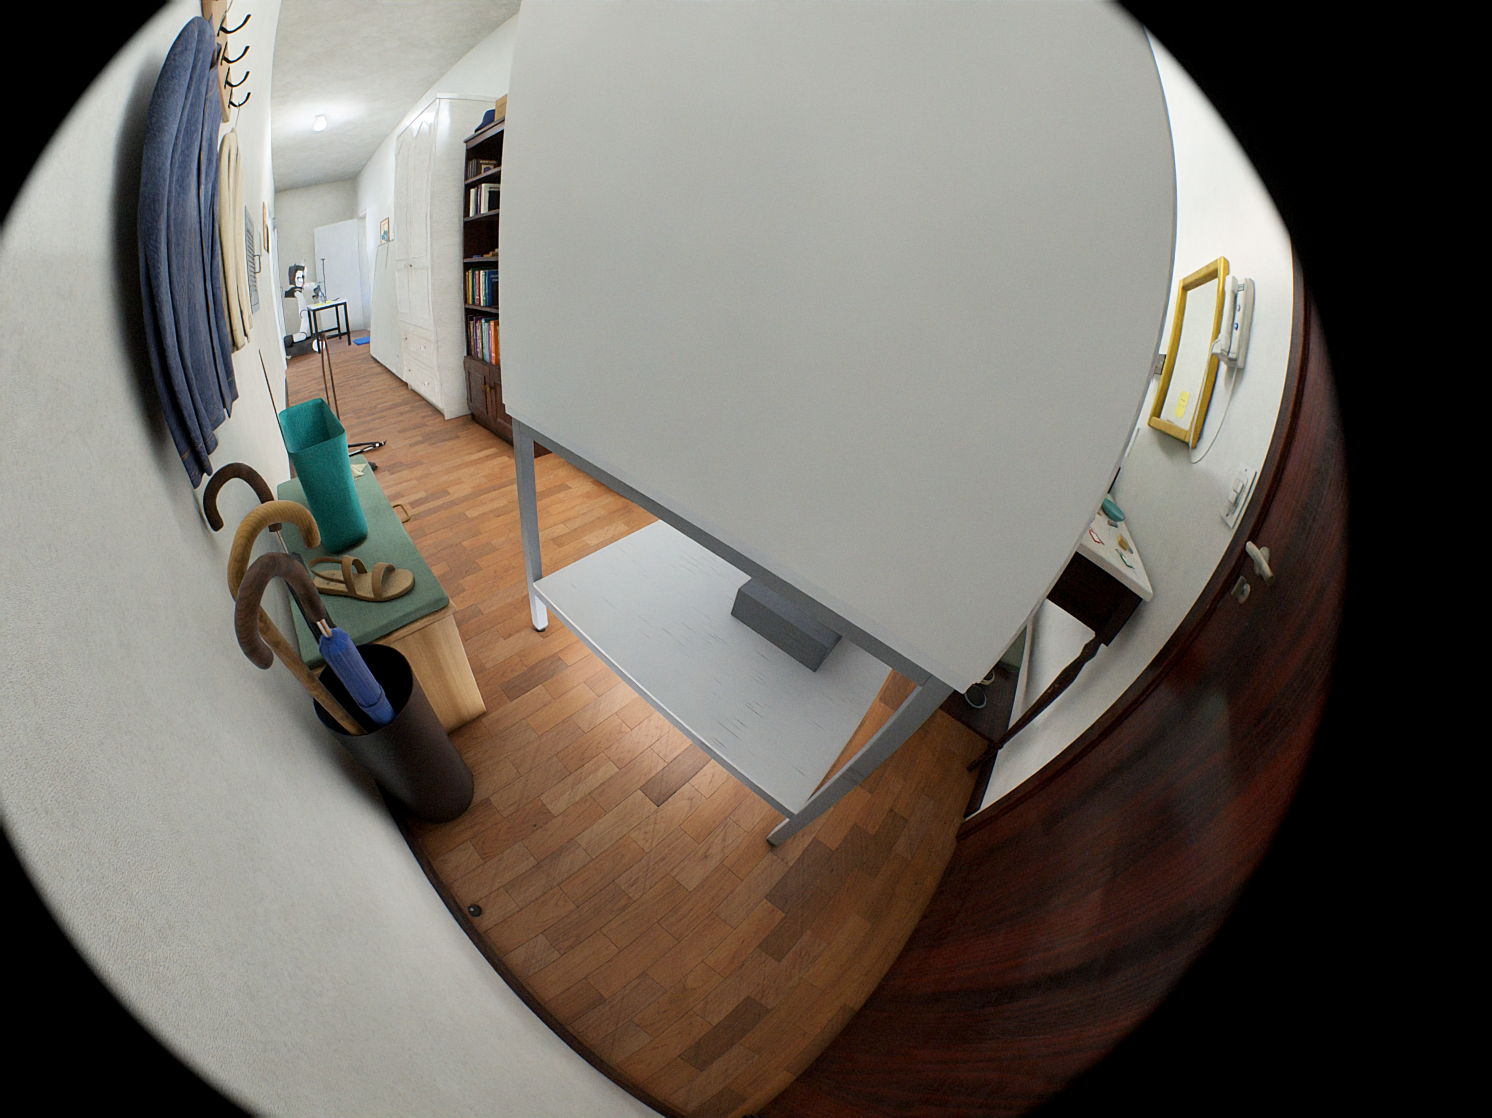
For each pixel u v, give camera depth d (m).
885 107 0.221
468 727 1.048
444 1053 0.151
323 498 0.786
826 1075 0.268
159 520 0.265
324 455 0.744
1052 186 0.157
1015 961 0.230
